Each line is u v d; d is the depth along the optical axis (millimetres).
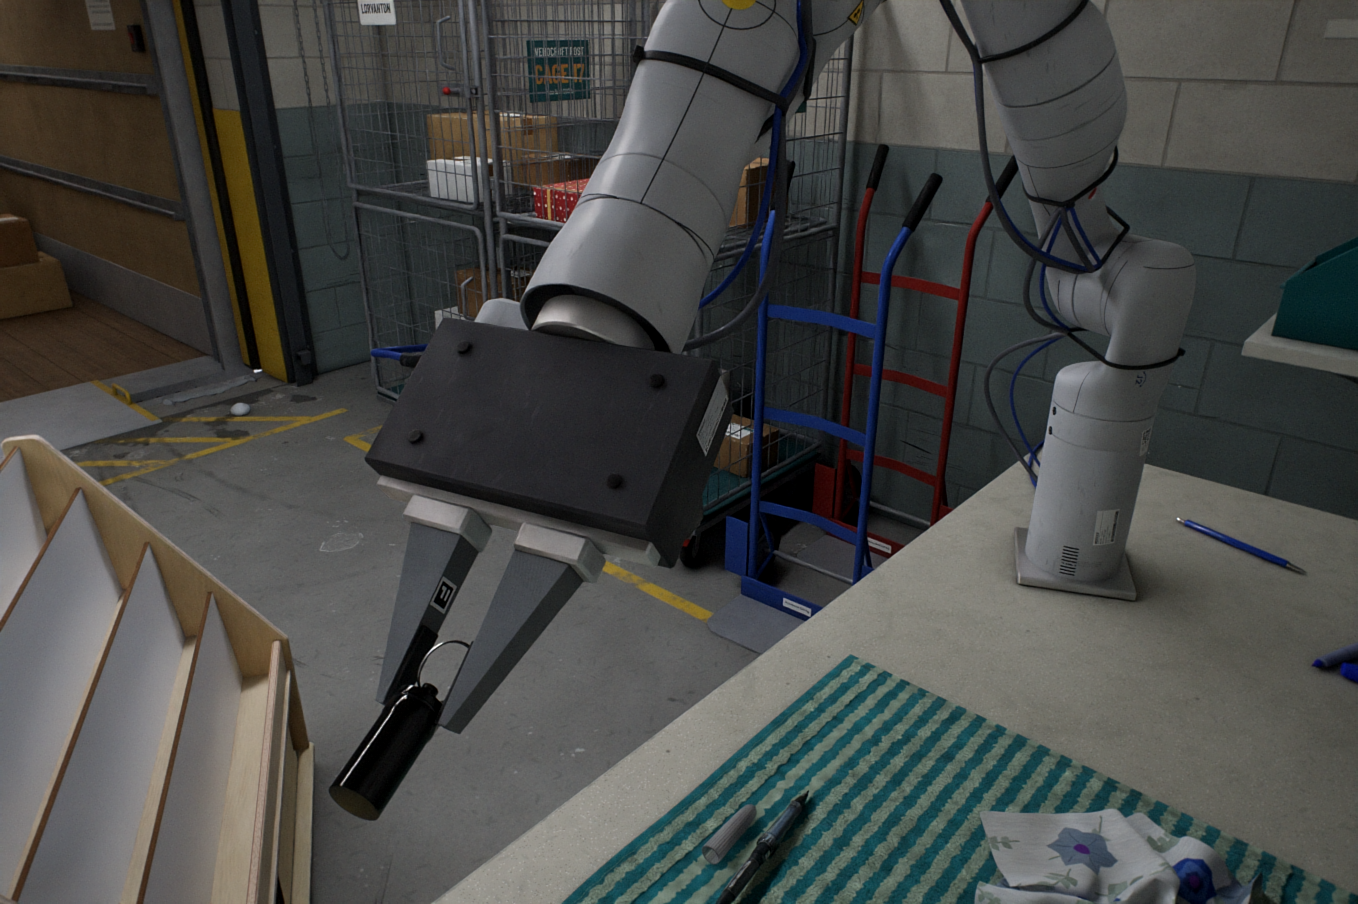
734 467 3030
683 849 631
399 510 3218
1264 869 616
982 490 1133
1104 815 651
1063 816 655
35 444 1646
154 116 4331
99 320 5321
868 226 2883
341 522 3139
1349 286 1132
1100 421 862
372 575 2834
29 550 1623
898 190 2780
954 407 2874
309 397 4207
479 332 413
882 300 2151
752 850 630
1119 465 876
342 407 4096
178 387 4392
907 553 997
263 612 2654
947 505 2803
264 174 3949
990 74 724
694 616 2636
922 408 2951
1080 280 842
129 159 4687
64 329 5164
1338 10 1982
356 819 1958
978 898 583
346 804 322
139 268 5057
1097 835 638
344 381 4399
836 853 628
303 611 2659
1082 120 712
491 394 393
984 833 644
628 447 361
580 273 390
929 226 2749
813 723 746
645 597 2725
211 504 3258
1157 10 2201
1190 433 2438
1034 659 829
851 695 777
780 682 799
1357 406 2175
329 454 3642
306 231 4245
